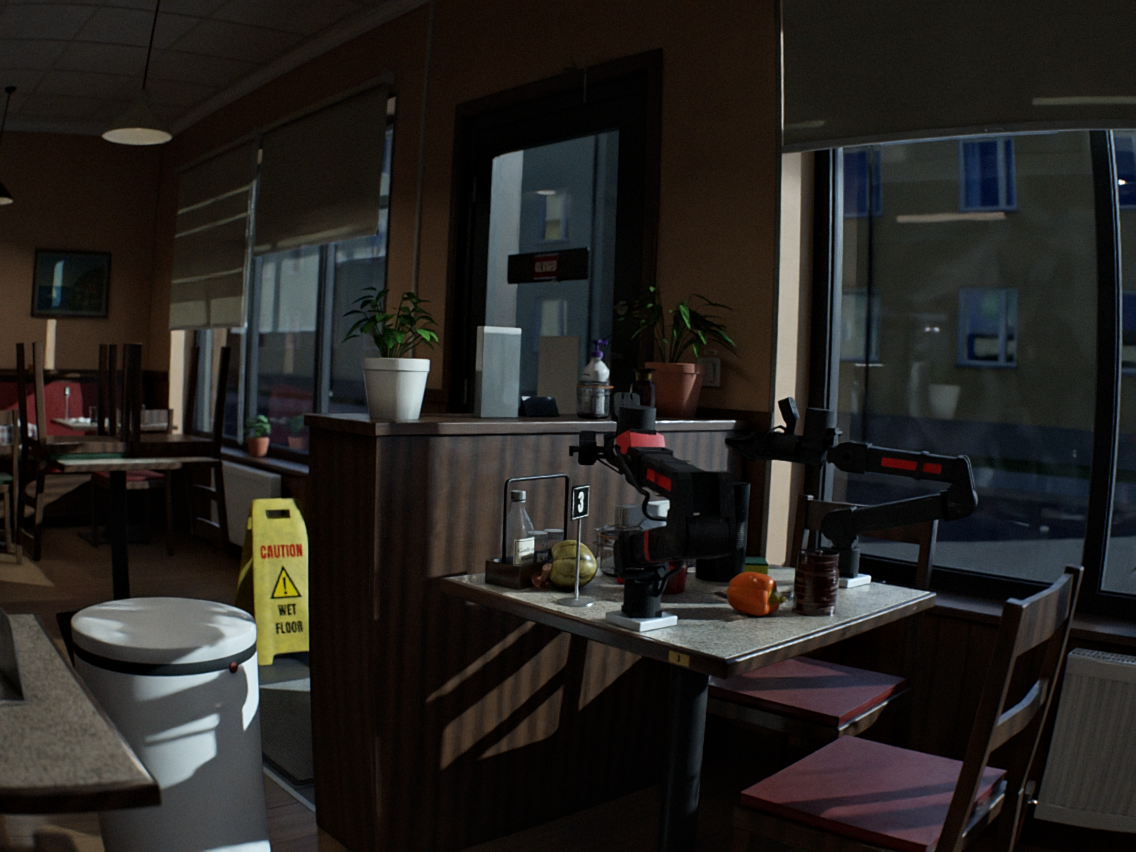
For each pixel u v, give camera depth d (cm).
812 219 285.7
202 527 424.0
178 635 151.3
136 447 373.7
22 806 74.7
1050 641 152.5
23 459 369.1
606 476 245.7
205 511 592.2
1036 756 214.8
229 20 437.2
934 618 239.9
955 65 227.4
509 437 224.3
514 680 229.9
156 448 379.9
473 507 218.7
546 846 226.5
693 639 151.9
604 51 328.1
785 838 149.0
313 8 428.8
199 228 594.9
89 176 633.8
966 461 181.5
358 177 442.3
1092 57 196.7
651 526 213.3
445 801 218.0
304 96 495.2
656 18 309.7
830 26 255.7
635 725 259.7
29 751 84.9
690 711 186.9
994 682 126.0
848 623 163.9
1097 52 195.2
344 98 451.2
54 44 434.2
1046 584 233.3
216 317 567.9
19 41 414.4
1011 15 213.0
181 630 153.8
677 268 305.5
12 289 601.6
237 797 156.0
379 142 429.6
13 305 603.4
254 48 486.0
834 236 283.2
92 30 424.2
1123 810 182.5
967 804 127.6
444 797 217.8
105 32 431.1
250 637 161.7
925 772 161.7
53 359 628.8
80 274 636.2
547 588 185.2
